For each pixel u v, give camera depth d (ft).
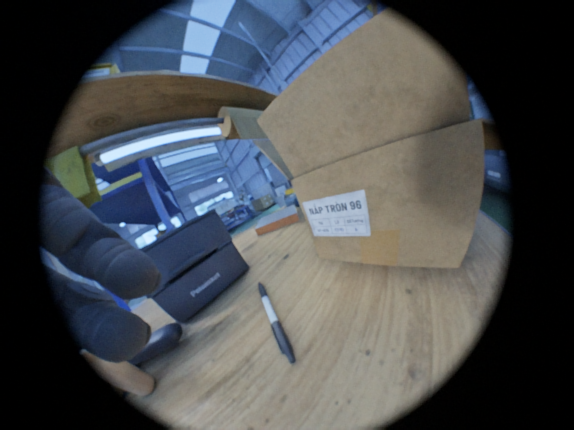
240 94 1.069
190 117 1.036
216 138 1.561
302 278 0.542
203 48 4.881
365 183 0.308
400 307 0.201
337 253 0.523
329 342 0.227
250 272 0.777
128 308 0.805
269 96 1.298
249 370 0.205
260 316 0.413
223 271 0.665
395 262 0.324
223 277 0.658
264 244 1.139
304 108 0.275
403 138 0.180
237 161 25.547
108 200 0.863
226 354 0.268
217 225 0.680
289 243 0.948
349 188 0.354
